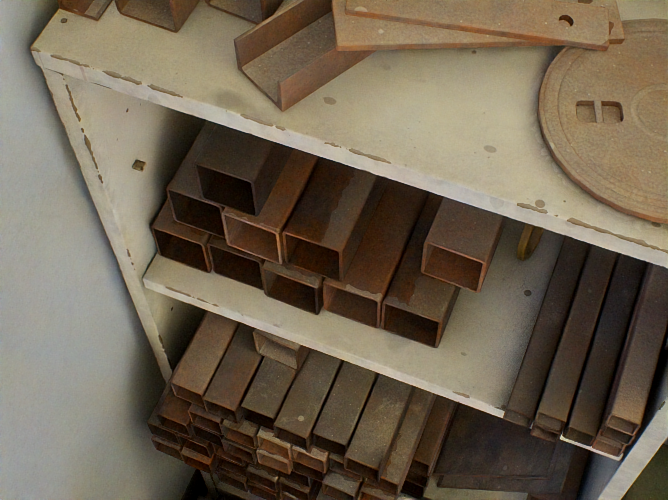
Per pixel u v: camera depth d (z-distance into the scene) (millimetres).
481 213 899
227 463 1198
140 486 1346
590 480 1123
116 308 1077
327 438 1015
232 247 952
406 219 965
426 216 966
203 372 1054
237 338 1073
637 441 864
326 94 695
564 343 902
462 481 1191
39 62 732
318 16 720
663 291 870
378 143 672
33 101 790
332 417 1026
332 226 894
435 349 957
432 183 664
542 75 700
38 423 987
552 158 664
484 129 677
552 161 663
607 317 915
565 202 646
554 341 931
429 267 934
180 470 1499
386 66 707
